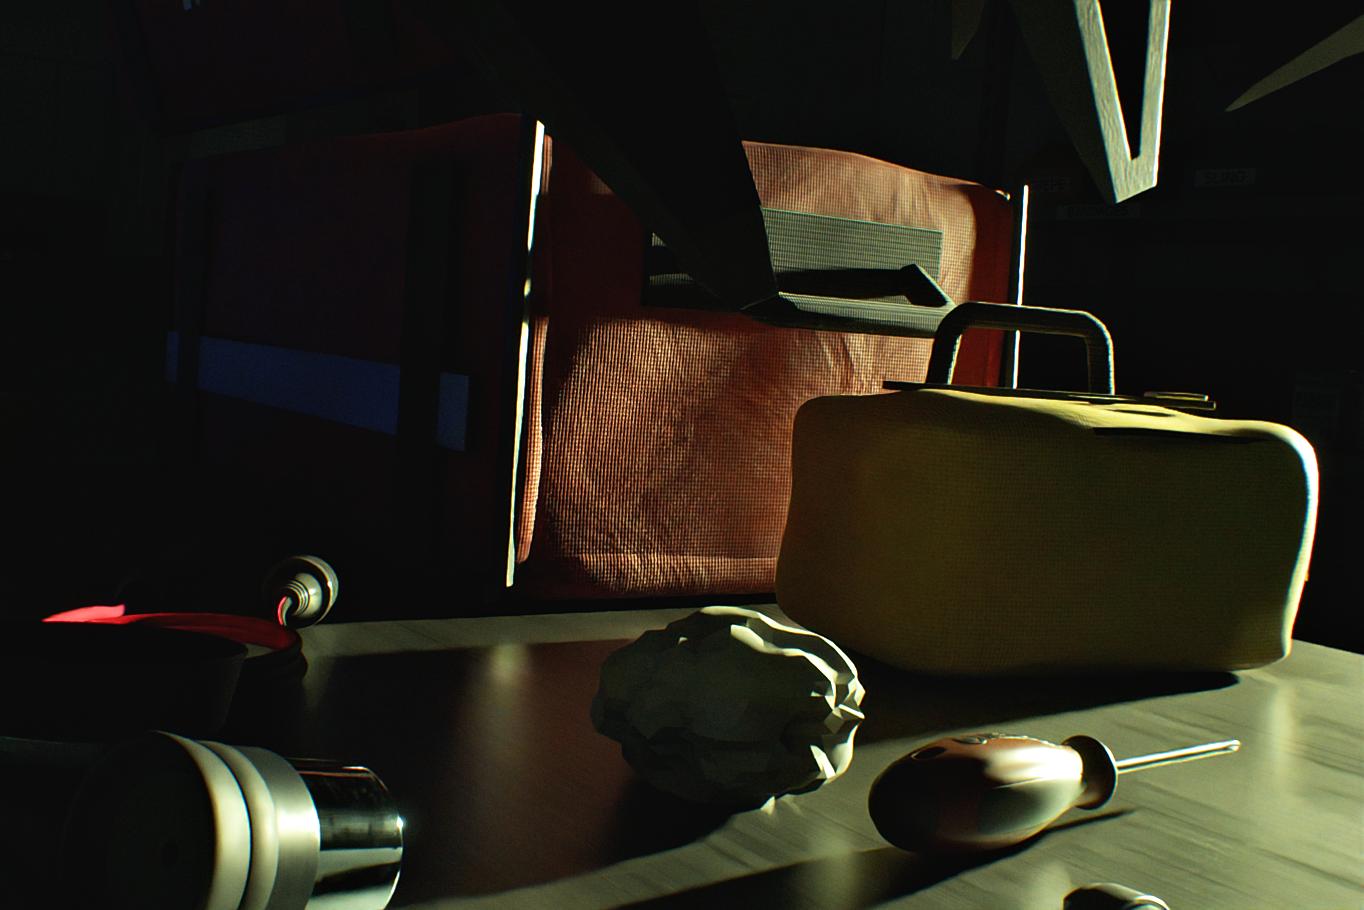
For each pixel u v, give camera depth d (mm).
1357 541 2565
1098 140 199
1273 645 589
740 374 655
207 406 889
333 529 732
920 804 341
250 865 246
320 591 549
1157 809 409
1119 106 200
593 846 347
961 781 347
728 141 265
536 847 344
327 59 675
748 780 370
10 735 357
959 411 530
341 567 576
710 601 671
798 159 661
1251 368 2546
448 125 651
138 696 361
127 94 926
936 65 3403
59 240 2602
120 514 797
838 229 671
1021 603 534
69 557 662
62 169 2593
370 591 635
